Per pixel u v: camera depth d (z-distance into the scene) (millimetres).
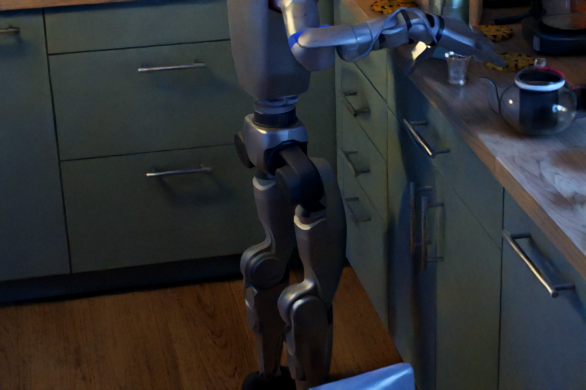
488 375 2592
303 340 2978
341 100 3608
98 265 3703
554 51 2855
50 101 3499
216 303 3734
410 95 2925
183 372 3403
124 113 3558
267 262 3137
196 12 3503
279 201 3098
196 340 3549
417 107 2880
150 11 3473
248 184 3719
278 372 3296
